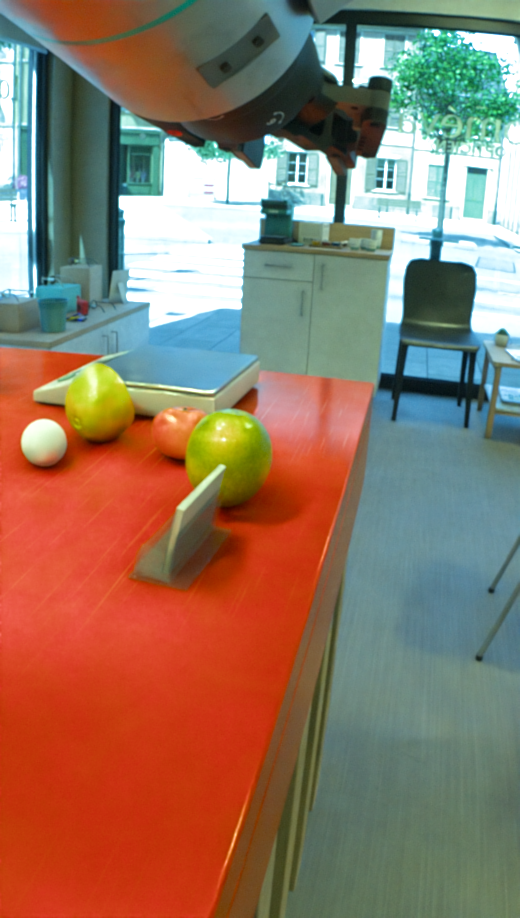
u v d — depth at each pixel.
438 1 3.456
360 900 1.146
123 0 0.165
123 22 0.175
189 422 0.677
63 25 0.174
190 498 0.482
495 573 2.297
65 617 0.442
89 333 3.601
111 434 0.723
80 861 0.271
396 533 2.546
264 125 0.290
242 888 0.327
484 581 2.246
